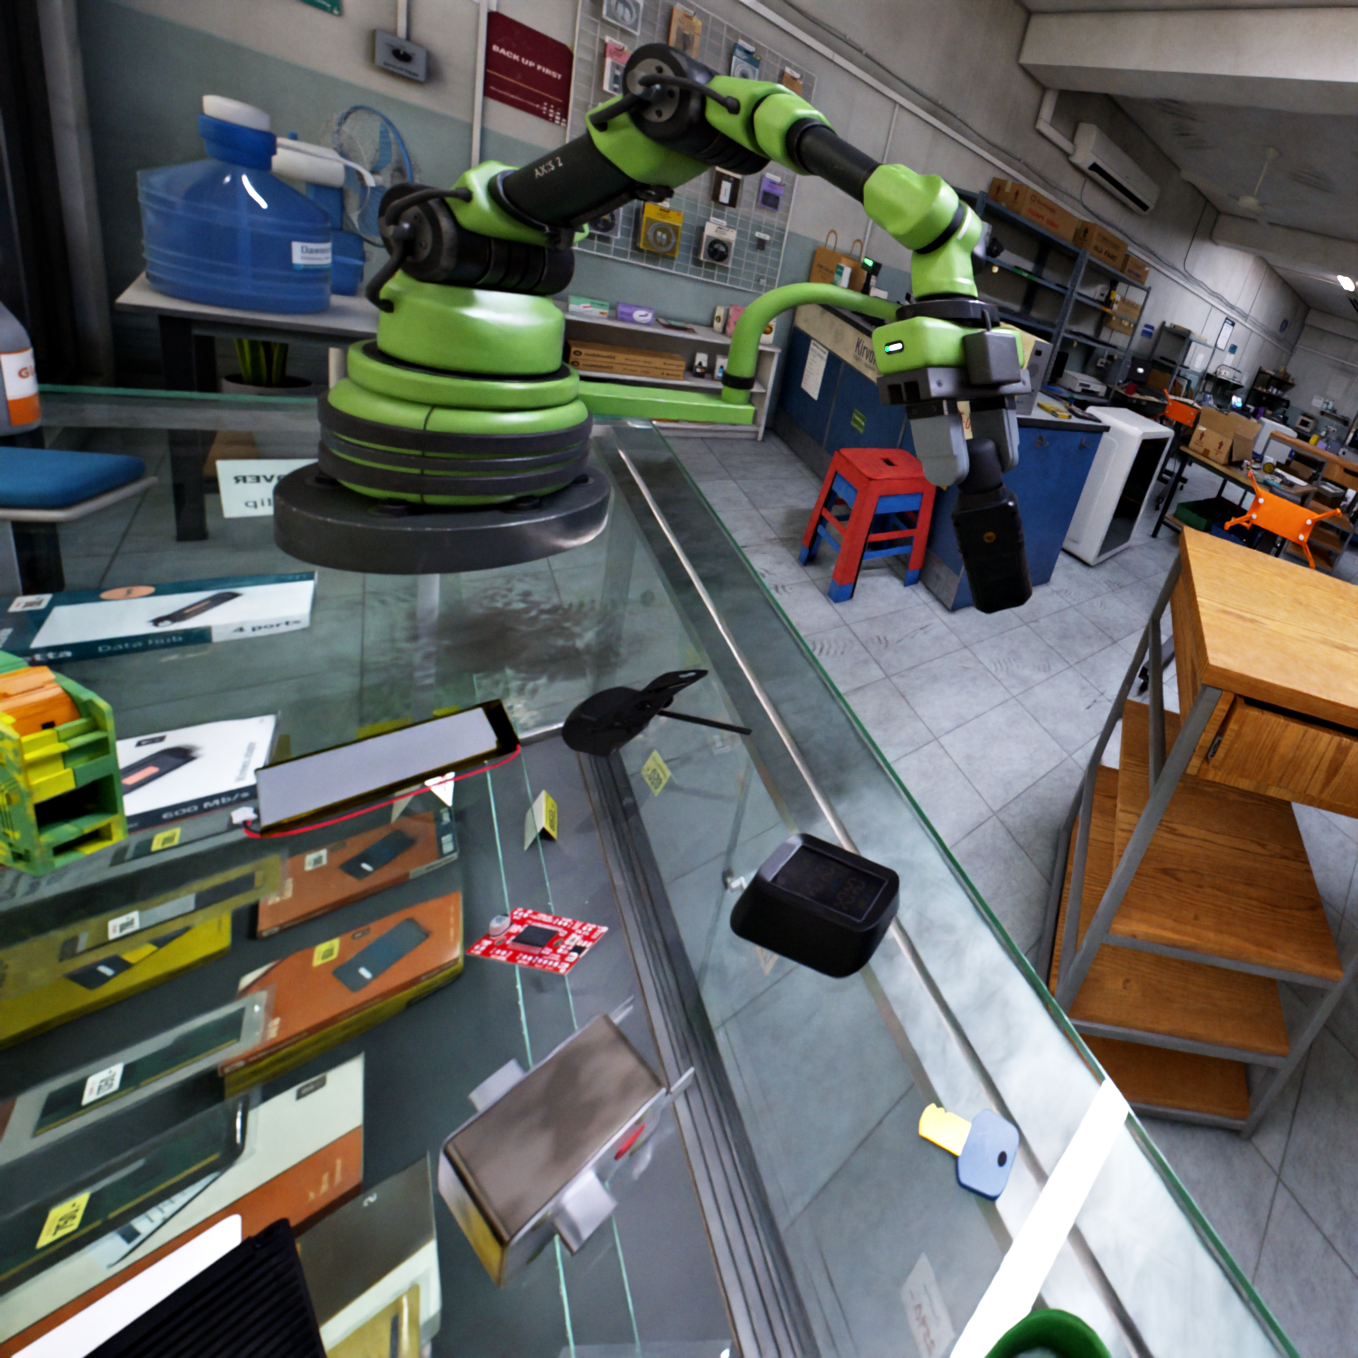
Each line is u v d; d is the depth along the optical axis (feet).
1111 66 9.017
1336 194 12.859
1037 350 5.896
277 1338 0.494
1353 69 6.779
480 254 1.274
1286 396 30.273
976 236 1.141
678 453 7.633
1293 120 10.204
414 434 1.272
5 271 2.792
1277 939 2.771
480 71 5.681
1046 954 3.486
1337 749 2.319
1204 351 21.872
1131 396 15.513
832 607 5.874
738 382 1.943
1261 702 2.879
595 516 1.648
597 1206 0.627
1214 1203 2.786
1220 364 23.637
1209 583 2.946
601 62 6.318
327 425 1.238
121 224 4.619
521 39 5.812
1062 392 7.940
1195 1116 2.982
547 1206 0.597
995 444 1.249
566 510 1.549
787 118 1.082
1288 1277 2.647
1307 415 29.024
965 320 1.087
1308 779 2.355
